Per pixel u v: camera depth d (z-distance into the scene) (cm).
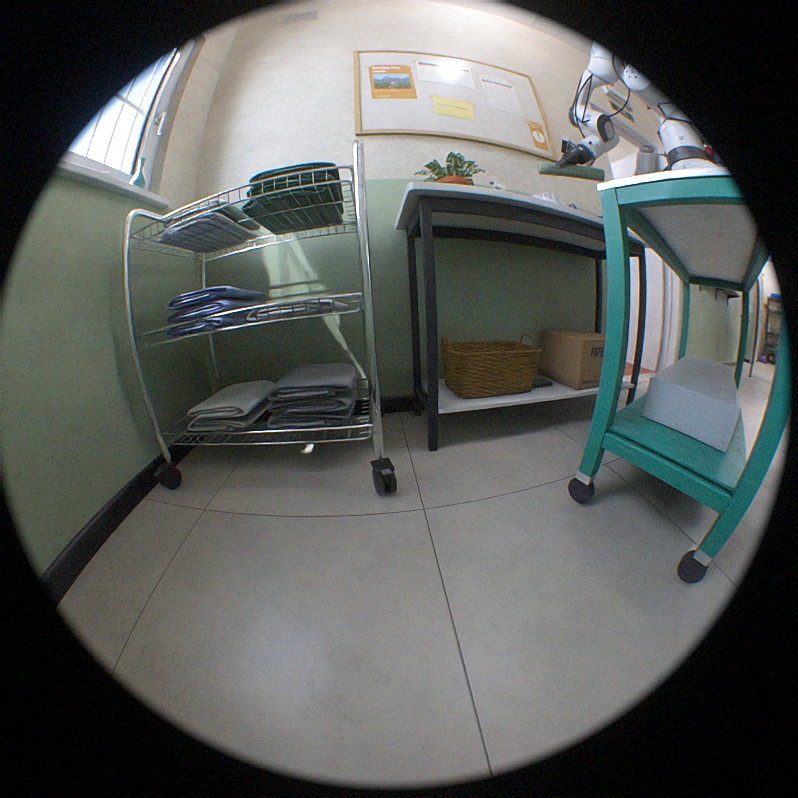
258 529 48.4
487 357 74.7
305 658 22.2
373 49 50.2
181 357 80.5
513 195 52.9
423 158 78.5
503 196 53.0
